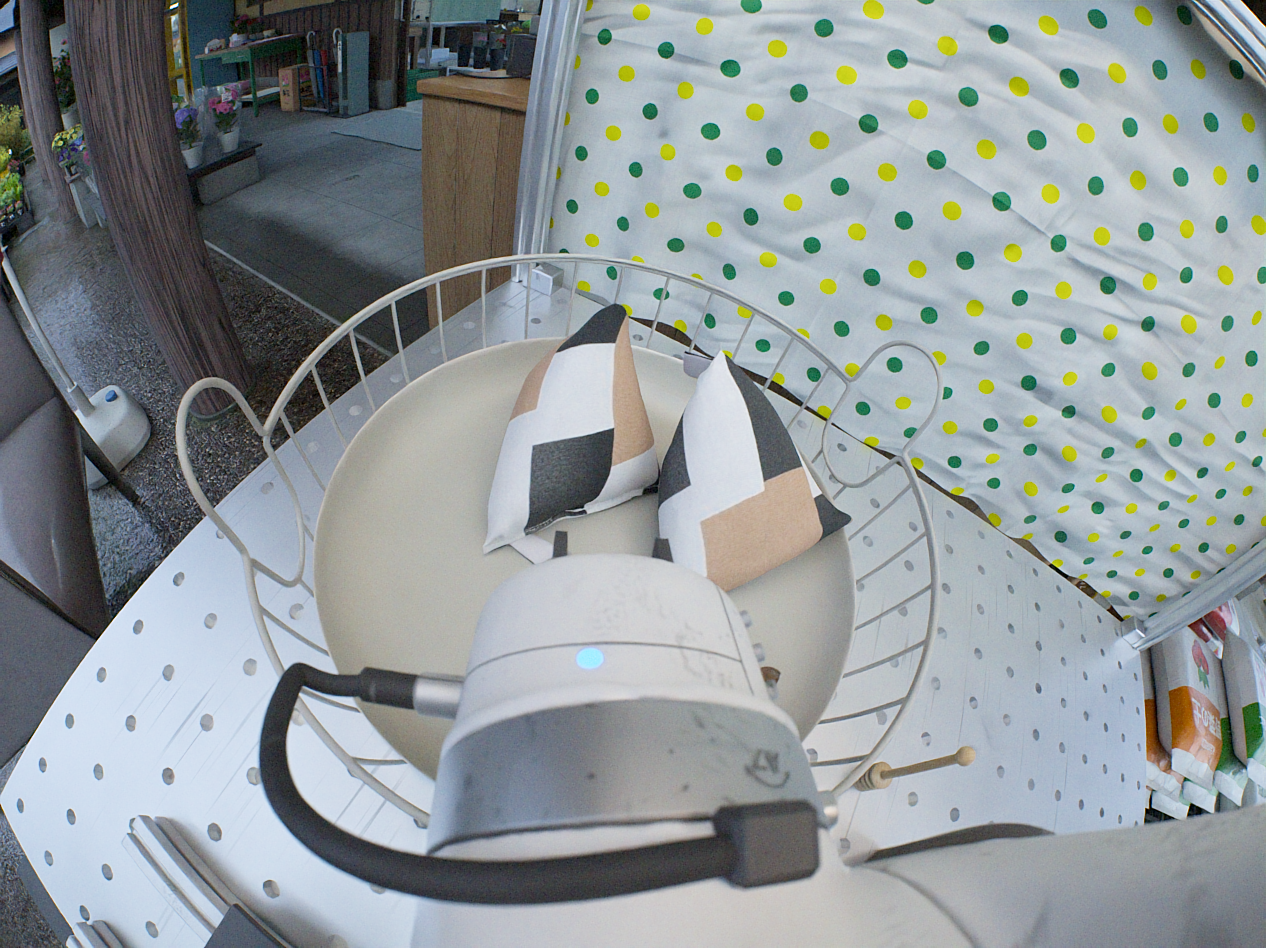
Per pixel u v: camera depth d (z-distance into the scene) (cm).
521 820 5.2
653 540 36.7
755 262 43.5
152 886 12.1
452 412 38.9
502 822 5.3
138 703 18.9
